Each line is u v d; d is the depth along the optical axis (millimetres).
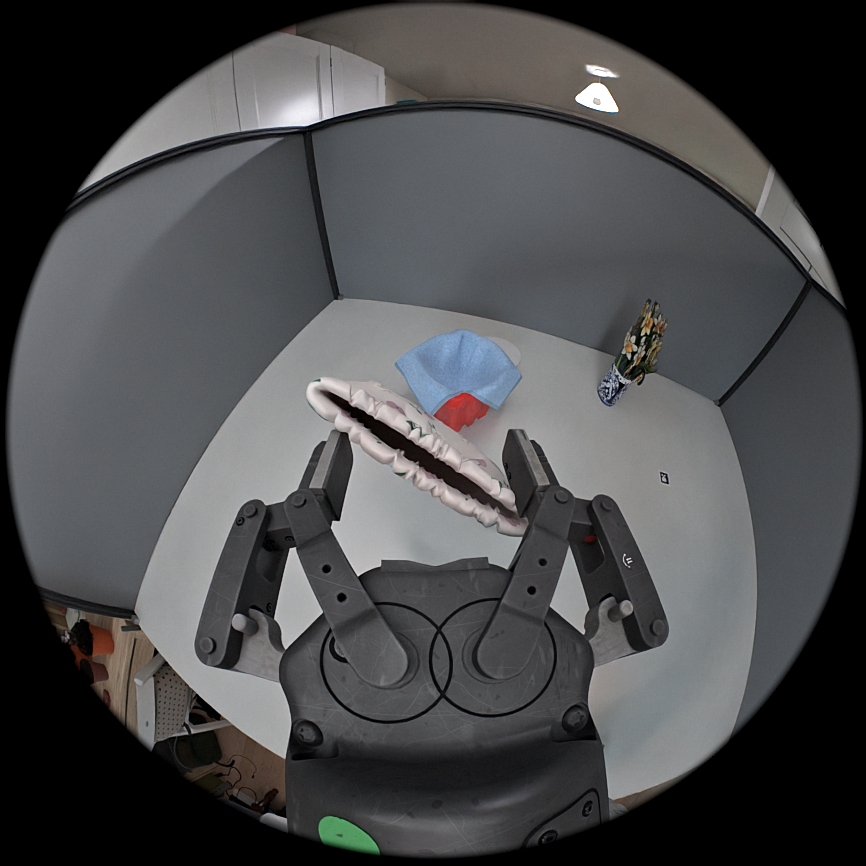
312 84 298
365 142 419
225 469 505
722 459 526
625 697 232
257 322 605
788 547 206
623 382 552
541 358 729
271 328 667
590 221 463
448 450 108
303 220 593
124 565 262
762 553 301
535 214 508
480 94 1245
